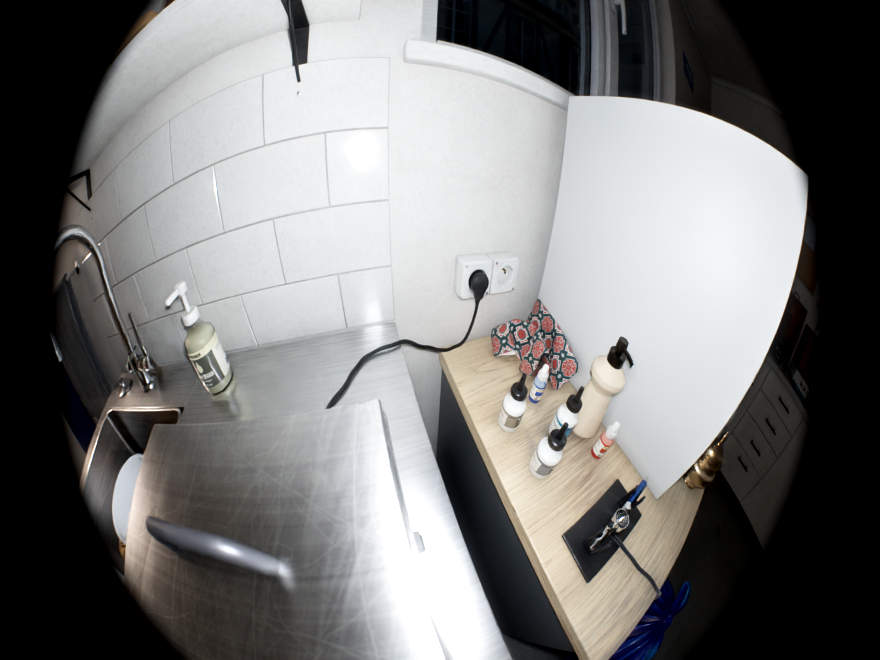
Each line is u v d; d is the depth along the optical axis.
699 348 0.173
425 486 0.222
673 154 0.167
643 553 0.158
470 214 0.414
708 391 0.154
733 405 0.108
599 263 0.345
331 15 0.168
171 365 0.271
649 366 0.260
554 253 0.452
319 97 0.235
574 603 0.144
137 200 0.129
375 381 0.334
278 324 0.364
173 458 0.060
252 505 0.066
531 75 0.293
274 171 0.257
